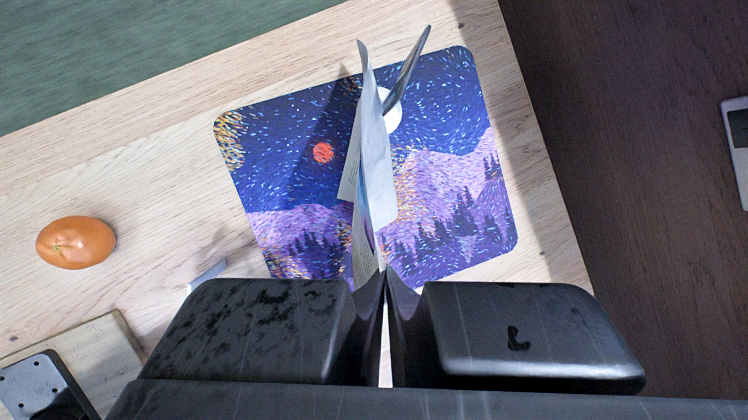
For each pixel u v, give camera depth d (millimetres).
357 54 365
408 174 389
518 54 444
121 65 555
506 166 415
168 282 359
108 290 349
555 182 431
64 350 336
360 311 72
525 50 429
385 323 412
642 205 367
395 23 369
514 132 411
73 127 325
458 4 379
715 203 294
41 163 324
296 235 374
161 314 362
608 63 330
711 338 360
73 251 295
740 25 227
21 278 333
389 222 380
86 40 542
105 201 338
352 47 364
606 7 307
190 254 360
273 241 370
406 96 377
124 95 330
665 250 365
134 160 338
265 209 364
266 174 360
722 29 237
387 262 398
